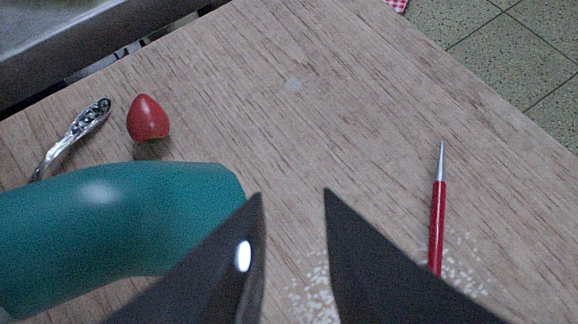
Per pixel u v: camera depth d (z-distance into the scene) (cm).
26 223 15.7
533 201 24.7
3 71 30.1
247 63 30.6
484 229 24.1
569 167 25.6
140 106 26.1
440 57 29.9
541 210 24.4
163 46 31.8
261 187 26.0
